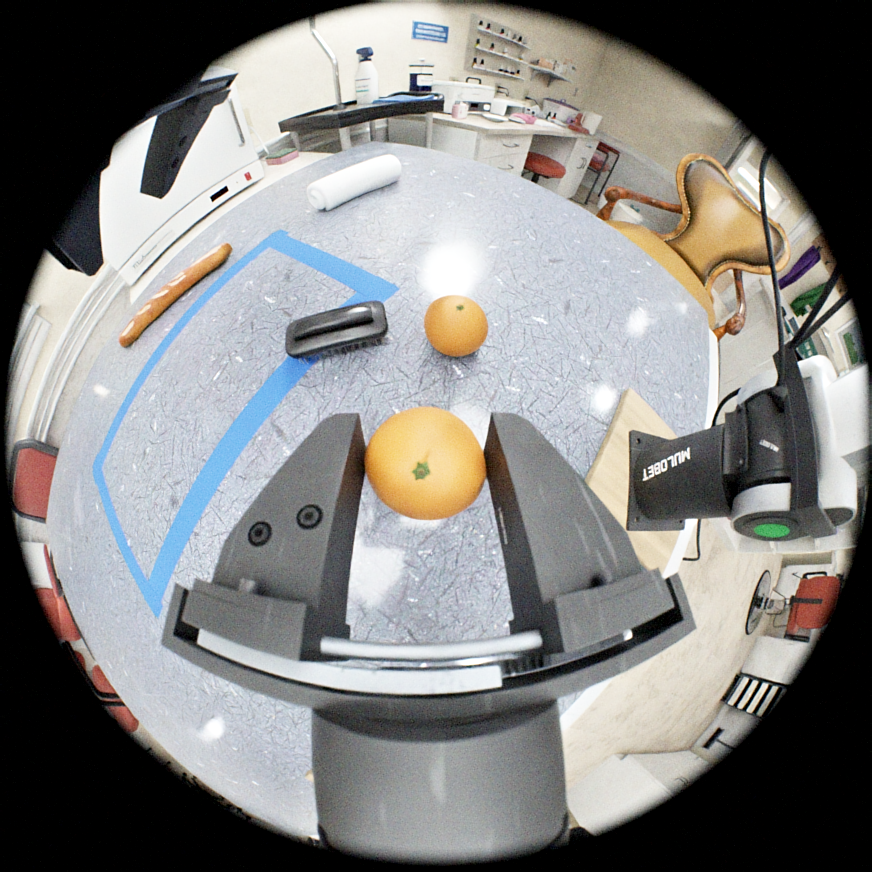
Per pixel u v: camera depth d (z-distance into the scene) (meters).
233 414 0.190
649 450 0.177
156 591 0.132
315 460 0.080
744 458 0.079
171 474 0.169
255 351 0.207
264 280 0.231
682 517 0.137
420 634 0.157
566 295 0.249
